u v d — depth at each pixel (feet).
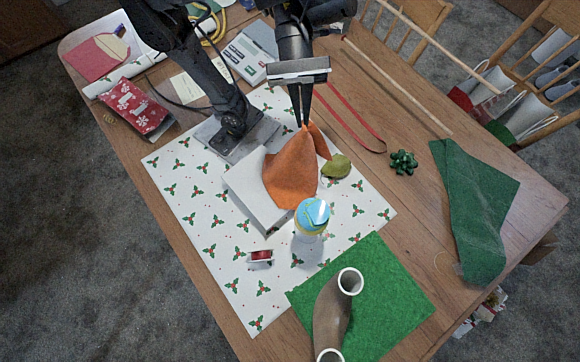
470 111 3.134
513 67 3.464
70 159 5.360
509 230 2.398
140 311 4.391
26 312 4.384
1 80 6.048
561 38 5.615
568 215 4.953
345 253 2.315
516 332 4.280
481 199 2.418
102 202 5.041
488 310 3.701
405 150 2.680
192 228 2.403
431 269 2.281
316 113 2.835
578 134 5.558
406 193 2.521
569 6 2.792
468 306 2.180
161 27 1.483
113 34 3.234
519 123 3.349
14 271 4.611
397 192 2.524
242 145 2.648
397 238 2.373
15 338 4.254
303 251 2.333
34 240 4.796
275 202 2.238
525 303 4.429
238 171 2.360
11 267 4.633
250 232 2.391
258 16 3.339
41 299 4.454
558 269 4.618
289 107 2.861
